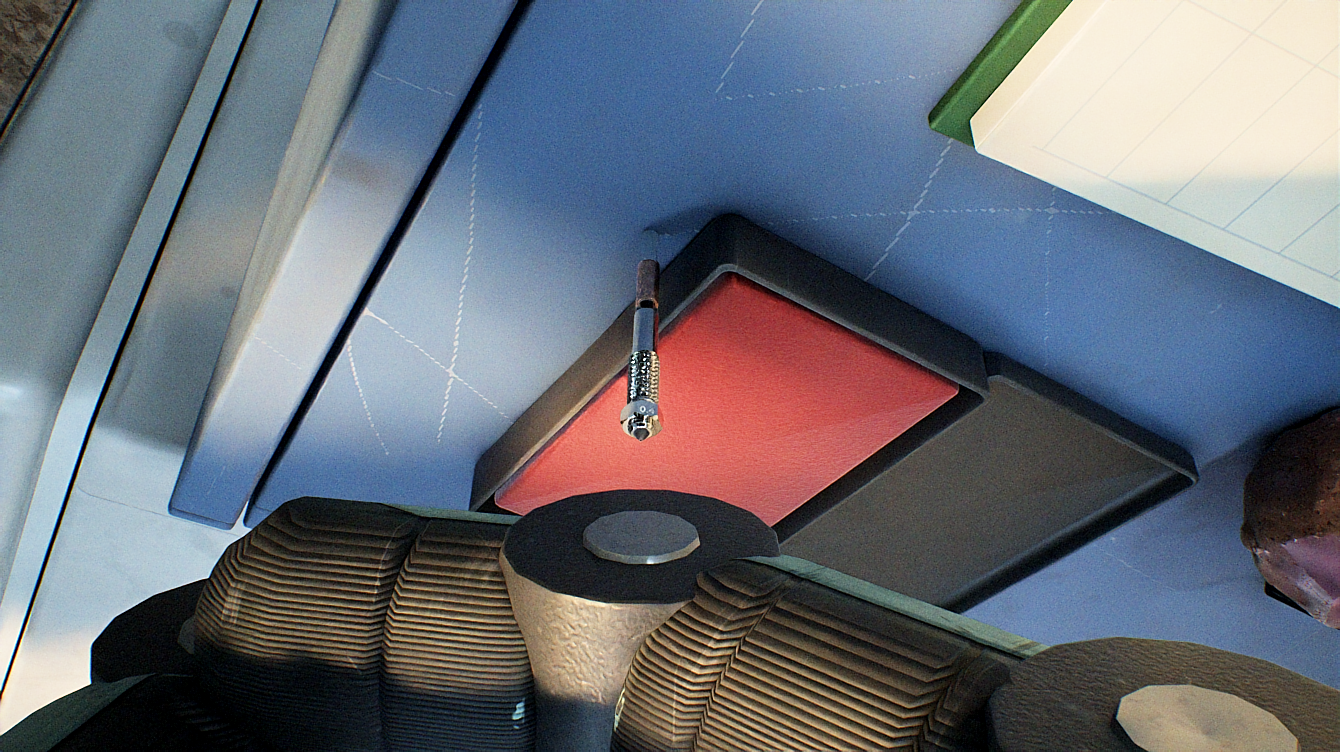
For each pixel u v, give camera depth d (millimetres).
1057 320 272
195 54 514
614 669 86
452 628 90
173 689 96
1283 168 220
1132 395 291
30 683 537
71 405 419
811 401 273
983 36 216
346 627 91
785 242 252
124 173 460
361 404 299
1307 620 371
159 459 407
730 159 238
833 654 78
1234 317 270
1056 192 243
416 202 252
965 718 71
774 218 250
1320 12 196
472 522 98
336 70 331
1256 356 280
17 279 414
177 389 420
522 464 290
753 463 291
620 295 268
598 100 228
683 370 265
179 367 425
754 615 83
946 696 74
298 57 539
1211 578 354
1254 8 196
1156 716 69
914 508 324
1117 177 223
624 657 85
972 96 221
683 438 284
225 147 490
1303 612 341
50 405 404
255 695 92
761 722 77
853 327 251
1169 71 205
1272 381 286
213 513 330
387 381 293
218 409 296
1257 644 383
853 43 218
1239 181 223
